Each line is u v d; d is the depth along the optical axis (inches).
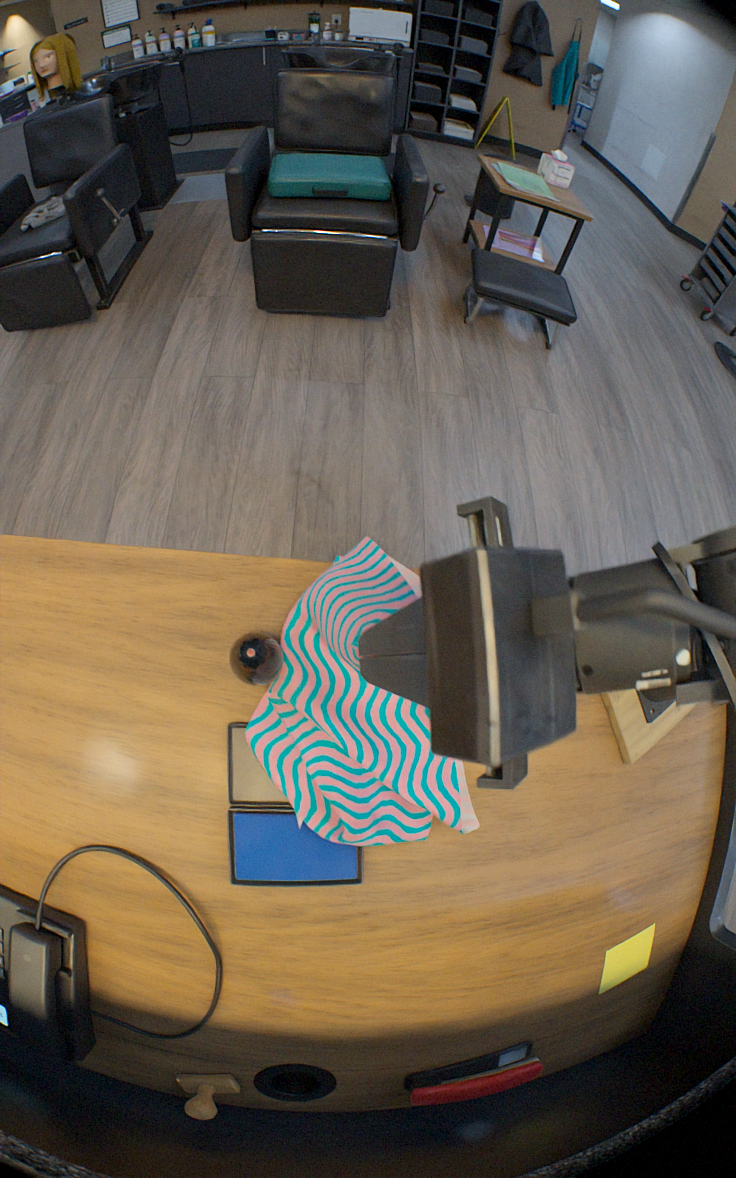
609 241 78.25
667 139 66.00
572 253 72.92
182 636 15.37
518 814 12.94
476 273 52.95
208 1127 5.46
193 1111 5.64
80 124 43.00
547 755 13.65
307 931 11.61
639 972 9.01
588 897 11.29
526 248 61.61
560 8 33.74
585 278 69.28
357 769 13.13
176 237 70.99
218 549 48.47
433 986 10.41
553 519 49.63
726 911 26.88
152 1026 9.46
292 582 16.04
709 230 80.00
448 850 12.62
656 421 55.96
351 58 48.07
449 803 12.56
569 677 5.24
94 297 64.94
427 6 46.76
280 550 48.40
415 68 72.57
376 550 14.81
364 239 46.34
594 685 6.44
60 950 9.51
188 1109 5.72
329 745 13.46
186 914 11.77
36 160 47.29
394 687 9.78
